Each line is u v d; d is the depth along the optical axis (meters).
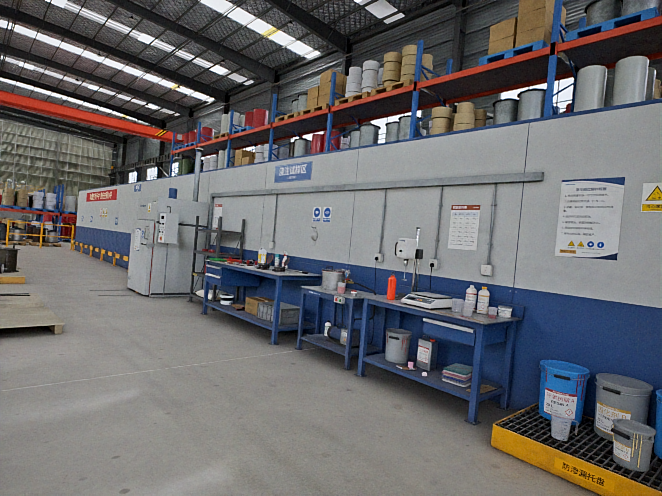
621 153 2.990
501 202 3.636
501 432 2.688
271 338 4.864
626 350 2.902
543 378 2.949
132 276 7.856
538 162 3.420
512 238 3.545
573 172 3.219
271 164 6.407
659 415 2.468
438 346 4.026
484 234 3.737
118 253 12.298
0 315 4.585
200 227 7.842
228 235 7.309
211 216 7.792
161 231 7.226
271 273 4.889
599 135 3.100
